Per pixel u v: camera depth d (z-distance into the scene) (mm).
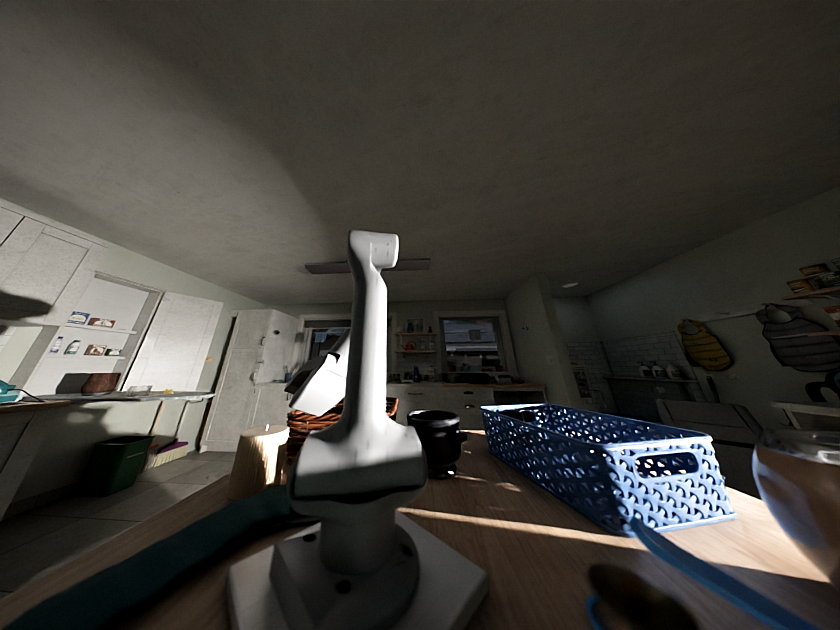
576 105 831
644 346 2269
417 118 873
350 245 295
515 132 926
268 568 179
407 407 2191
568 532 233
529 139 954
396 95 799
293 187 1205
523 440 356
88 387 1292
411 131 921
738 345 1605
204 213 1405
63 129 909
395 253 310
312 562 163
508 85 771
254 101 816
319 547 172
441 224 1520
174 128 907
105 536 1120
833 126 906
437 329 3052
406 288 2748
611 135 939
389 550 172
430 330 2943
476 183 1182
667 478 252
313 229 1571
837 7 606
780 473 177
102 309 1662
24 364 1313
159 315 1890
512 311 2877
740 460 1097
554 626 149
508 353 2852
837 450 158
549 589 173
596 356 2747
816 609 159
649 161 1058
